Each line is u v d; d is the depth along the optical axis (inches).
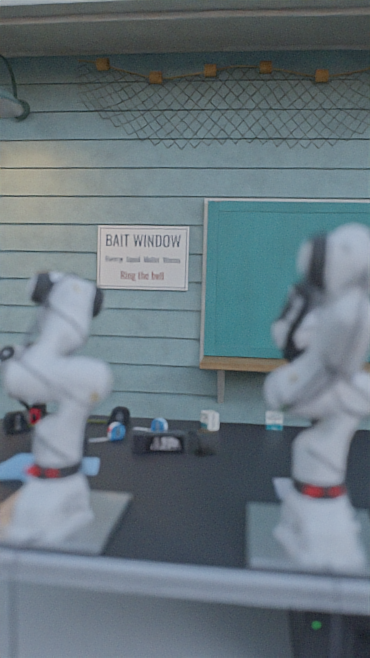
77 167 110.87
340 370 37.62
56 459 47.58
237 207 105.86
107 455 71.13
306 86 105.00
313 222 104.55
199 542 46.34
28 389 47.20
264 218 105.53
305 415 45.36
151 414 112.28
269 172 106.87
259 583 40.19
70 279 53.78
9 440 76.89
